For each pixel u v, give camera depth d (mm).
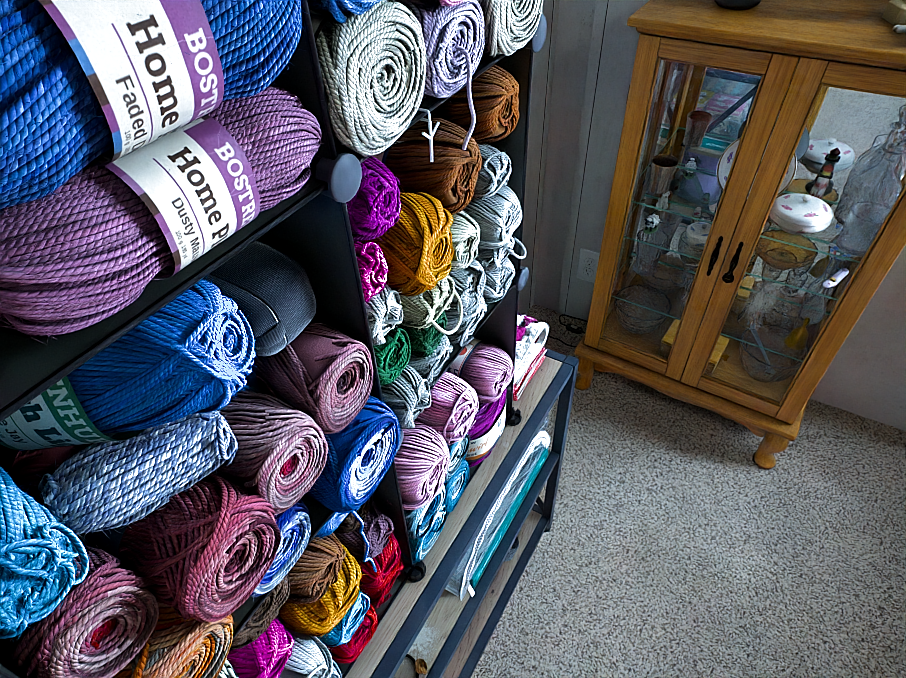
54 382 276
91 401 357
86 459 390
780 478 1655
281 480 464
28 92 221
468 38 477
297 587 594
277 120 335
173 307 361
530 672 1330
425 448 714
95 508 380
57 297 263
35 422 363
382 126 403
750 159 1194
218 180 309
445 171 553
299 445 464
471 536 869
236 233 355
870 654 1342
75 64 235
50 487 383
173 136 299
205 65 276
